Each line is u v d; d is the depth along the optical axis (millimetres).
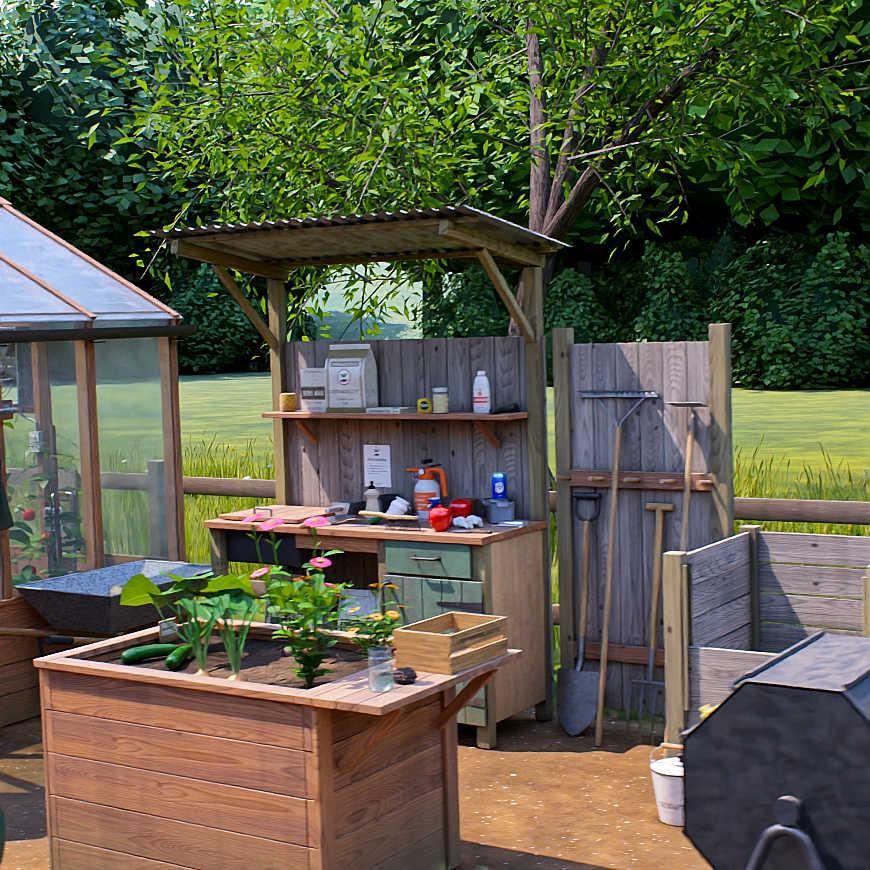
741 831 3379
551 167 37417
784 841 3325
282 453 7463
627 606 6558
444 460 6997
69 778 4913
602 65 11665
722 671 5502
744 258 36879
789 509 6898
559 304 39247
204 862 4617
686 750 3436
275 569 4669
